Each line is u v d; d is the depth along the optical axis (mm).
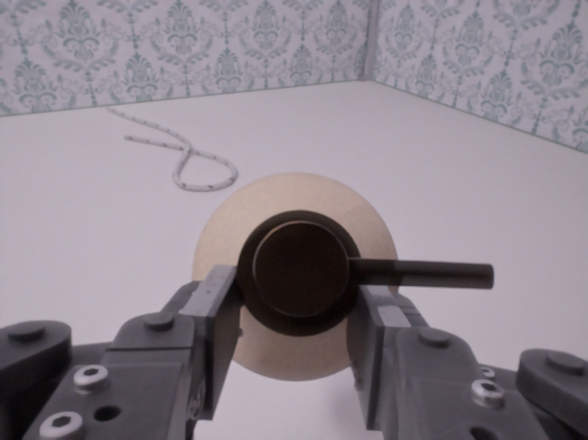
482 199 583
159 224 501
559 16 736
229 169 644
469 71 919
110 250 452
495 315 384
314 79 1131
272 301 79
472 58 905
